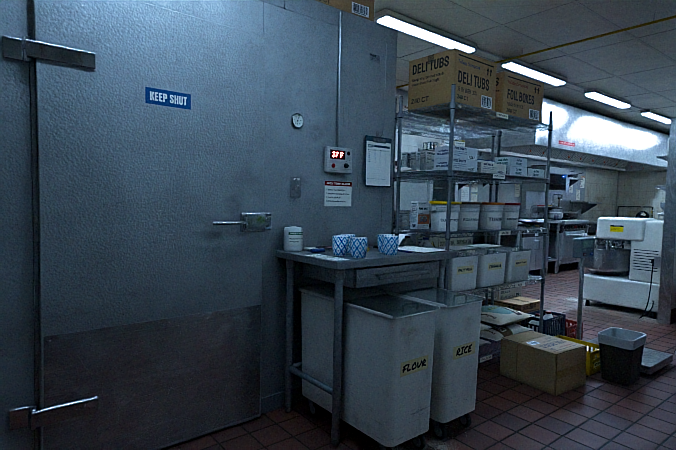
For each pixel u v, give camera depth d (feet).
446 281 9.101
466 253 10.037
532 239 23.796
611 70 17.321
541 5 11.763
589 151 23.959
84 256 6.181
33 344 6.028
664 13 12.234
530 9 12.007
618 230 16.729
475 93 9.545
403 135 21.003
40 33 5.748
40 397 5.987
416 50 15.353
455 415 7.516
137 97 6.480
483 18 12.582
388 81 9.751
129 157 6.457
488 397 9.174
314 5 8.454
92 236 6.226
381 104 9.658
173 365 7.020
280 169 8.197
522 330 11.412
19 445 6.010
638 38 13.981
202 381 7.330
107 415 6.481
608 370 10.202
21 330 5.938
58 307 6.031
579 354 9.771
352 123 9.189
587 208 32.462
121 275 6.482
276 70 8.032
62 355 6.090
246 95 7.521
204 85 7.071
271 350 8.304
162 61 6.664
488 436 7.664
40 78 5.771
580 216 32.748
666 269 15.296
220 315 7.454
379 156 9.614
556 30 13.434
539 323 11.648
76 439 6.260
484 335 10.942
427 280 9.736
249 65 7.525
